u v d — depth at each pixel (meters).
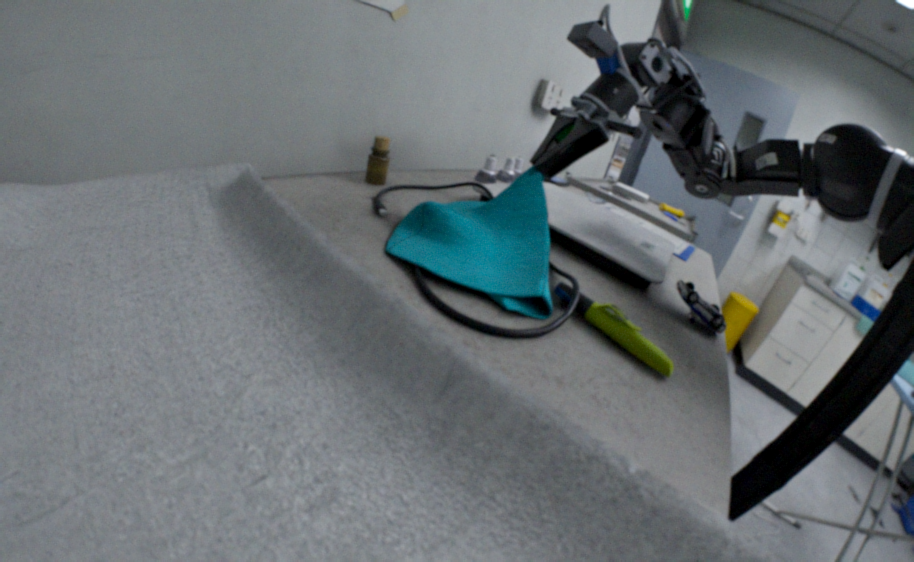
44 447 0.063
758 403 1.641
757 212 1.932
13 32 0.104
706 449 0.177
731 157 0.339
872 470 1.079
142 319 0.138
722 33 1.702
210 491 0.086
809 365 1.467
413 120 0.576
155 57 0.237
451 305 0.264
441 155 0.682
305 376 0.145
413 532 0.097
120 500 0.068
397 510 0.103
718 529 0.076
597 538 0.091
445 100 0.605
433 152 0.659
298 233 0.198
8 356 0.078
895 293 0.169
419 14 0.454
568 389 0.209
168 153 0.305
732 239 1.974
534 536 0.097
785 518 0.860
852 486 0.983
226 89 0.321
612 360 0.248
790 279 1.666
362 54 0.431
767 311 1.855
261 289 0.186
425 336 0.142
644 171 2.318
